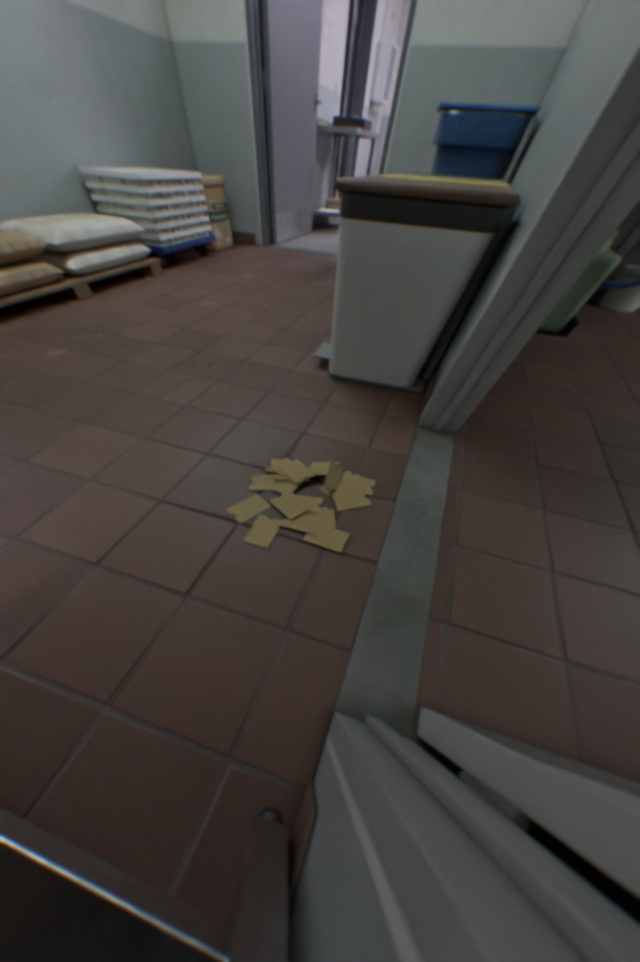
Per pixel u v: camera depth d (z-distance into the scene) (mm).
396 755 331
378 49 3466
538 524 756
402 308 889
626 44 435
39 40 1433
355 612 586
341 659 530
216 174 2447
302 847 328
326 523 716
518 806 255
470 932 115
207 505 742
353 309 930
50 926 228
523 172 1094
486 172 1406
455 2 1552
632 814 183
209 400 1050
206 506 739
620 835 184
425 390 1174
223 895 356
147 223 1874
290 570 638
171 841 382
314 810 348
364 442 939
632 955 112
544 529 748
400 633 564
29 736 441
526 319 652
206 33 1866
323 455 888
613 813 192
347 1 2683
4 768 418
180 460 844
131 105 1875
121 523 694
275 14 1853
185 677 500
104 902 237
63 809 396
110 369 1158
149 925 231
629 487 863
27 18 1375
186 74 2035
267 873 287
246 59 1906
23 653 511
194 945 226
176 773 424
